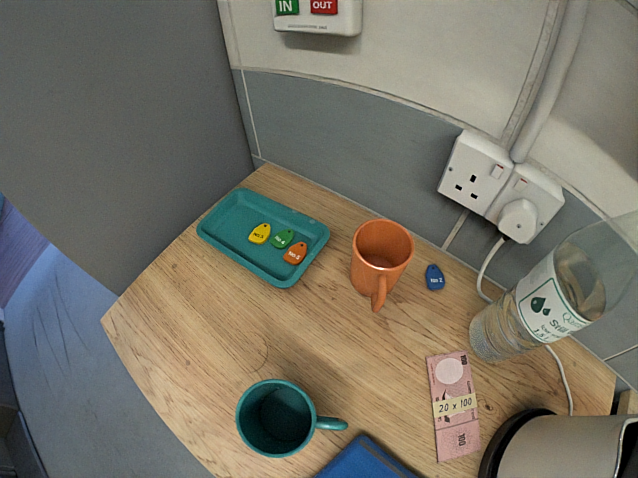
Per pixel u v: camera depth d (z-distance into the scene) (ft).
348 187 1.507
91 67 0.635
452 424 0.874
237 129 1.636
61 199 0.838
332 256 1.373
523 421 0.766
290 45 0.960
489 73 0.584
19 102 0.415
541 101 0.488
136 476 2.588
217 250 1.422
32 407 2.801
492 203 0.849
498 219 0.804
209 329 1.171
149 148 1.168
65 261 5.066
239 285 1.298
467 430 0.847
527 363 0.975
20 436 2.133
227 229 1.486
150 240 1.493
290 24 0.774
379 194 1.385
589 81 0.338
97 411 3.140
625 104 0.272
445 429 0.866
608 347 0.784
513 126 0.665
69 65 0.535
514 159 0.695
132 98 0.915
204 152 1.517
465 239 1.192
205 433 0.900
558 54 0.342
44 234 0.811
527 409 0.835
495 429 0.830
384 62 0.800
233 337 1.149
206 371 1.058
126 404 3.306
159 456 2.873
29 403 2.830
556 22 0.289
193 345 1.125
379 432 0.899
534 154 0.666
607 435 0.279
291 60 1.031
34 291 4.538
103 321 1.180
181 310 1.225
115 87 0.802
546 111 0.497
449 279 1.269
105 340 3.943
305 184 1.685
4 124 0.395
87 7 0.411
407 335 1.125
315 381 1.035
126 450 2.831
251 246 1.411
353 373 1.047
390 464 0.763
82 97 0.686
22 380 3.097
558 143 0.566
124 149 1.038
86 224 1.031
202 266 1.367
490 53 0.528
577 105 0.426
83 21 0.447
